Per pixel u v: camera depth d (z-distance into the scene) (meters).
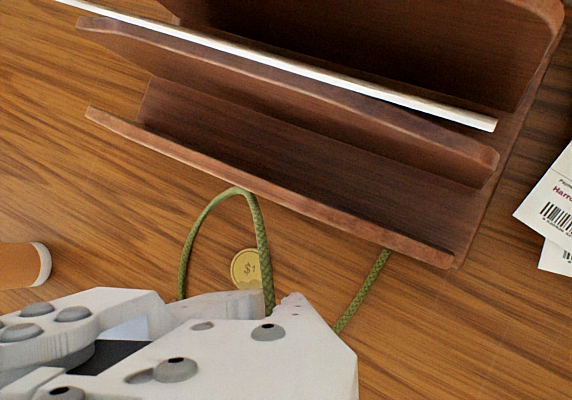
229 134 0.220
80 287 0.259
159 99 0.237
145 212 0.246
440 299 0.188
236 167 0.152
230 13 0.191
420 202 0.185
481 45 0.127
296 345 0.068
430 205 0.184
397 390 0.192
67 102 0.272
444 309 0.187
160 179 0.243
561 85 0.176
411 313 0.192
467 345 0.183
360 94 0.119
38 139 0.279
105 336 0.097
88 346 0.075
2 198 0.287
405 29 0.137
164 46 0.140
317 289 0.207
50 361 0.068
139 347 0.081
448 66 0.152
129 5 0.259
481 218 0.177
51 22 0.281
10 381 0.066
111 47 0.191
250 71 0.128
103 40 0.178
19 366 0.065
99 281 0.254
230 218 0.226
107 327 0.081
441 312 0.187
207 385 0.056
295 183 0.206
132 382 0.058
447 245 0.181
